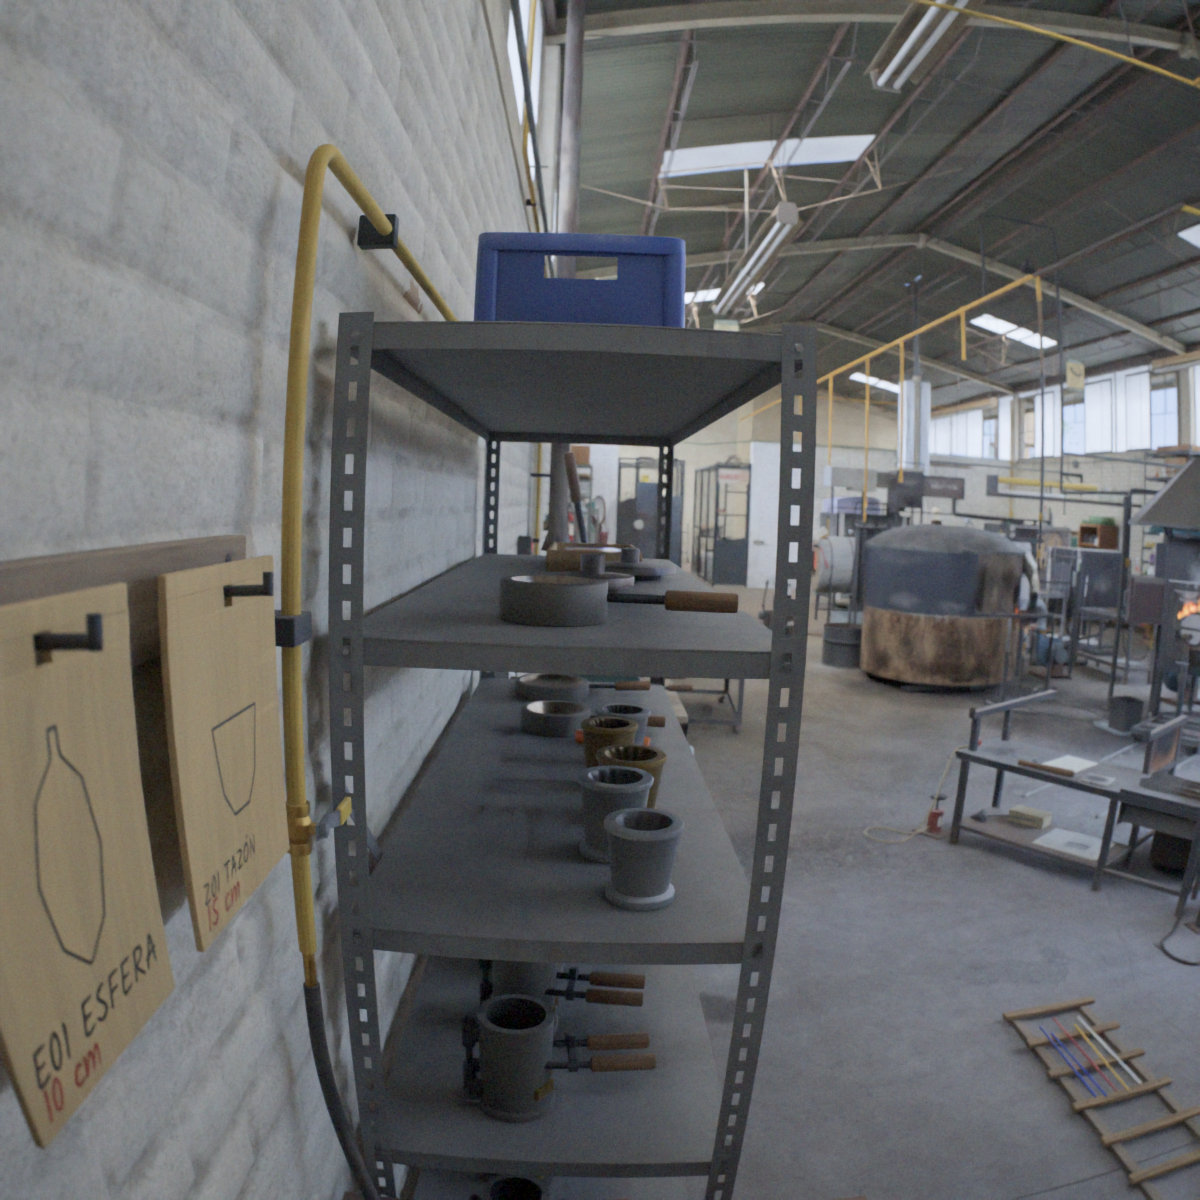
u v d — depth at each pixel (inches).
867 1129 80.70
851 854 166.68
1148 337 467.37
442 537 71.71
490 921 38.60
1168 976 102.32
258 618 24.60
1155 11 183.16
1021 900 138.30
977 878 150.21
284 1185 28.37
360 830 36.50
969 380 774.62
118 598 16.19
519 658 35.95
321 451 37.01
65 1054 12.18
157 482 21.42
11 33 11.83
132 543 20.44
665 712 82.08
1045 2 188.80
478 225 83.22
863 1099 86.70
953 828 168.63
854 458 747.94
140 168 18.23
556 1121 41.69
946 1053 94.24
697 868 45.55
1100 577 406.76
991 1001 105.60
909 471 565.67
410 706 60.42
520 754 66.78
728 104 267.96
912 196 393.71
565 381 52.06
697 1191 72.49
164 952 17.01
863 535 355.77
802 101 266.99
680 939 37.25
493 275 41.29
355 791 36.36
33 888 12.26
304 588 35.63
